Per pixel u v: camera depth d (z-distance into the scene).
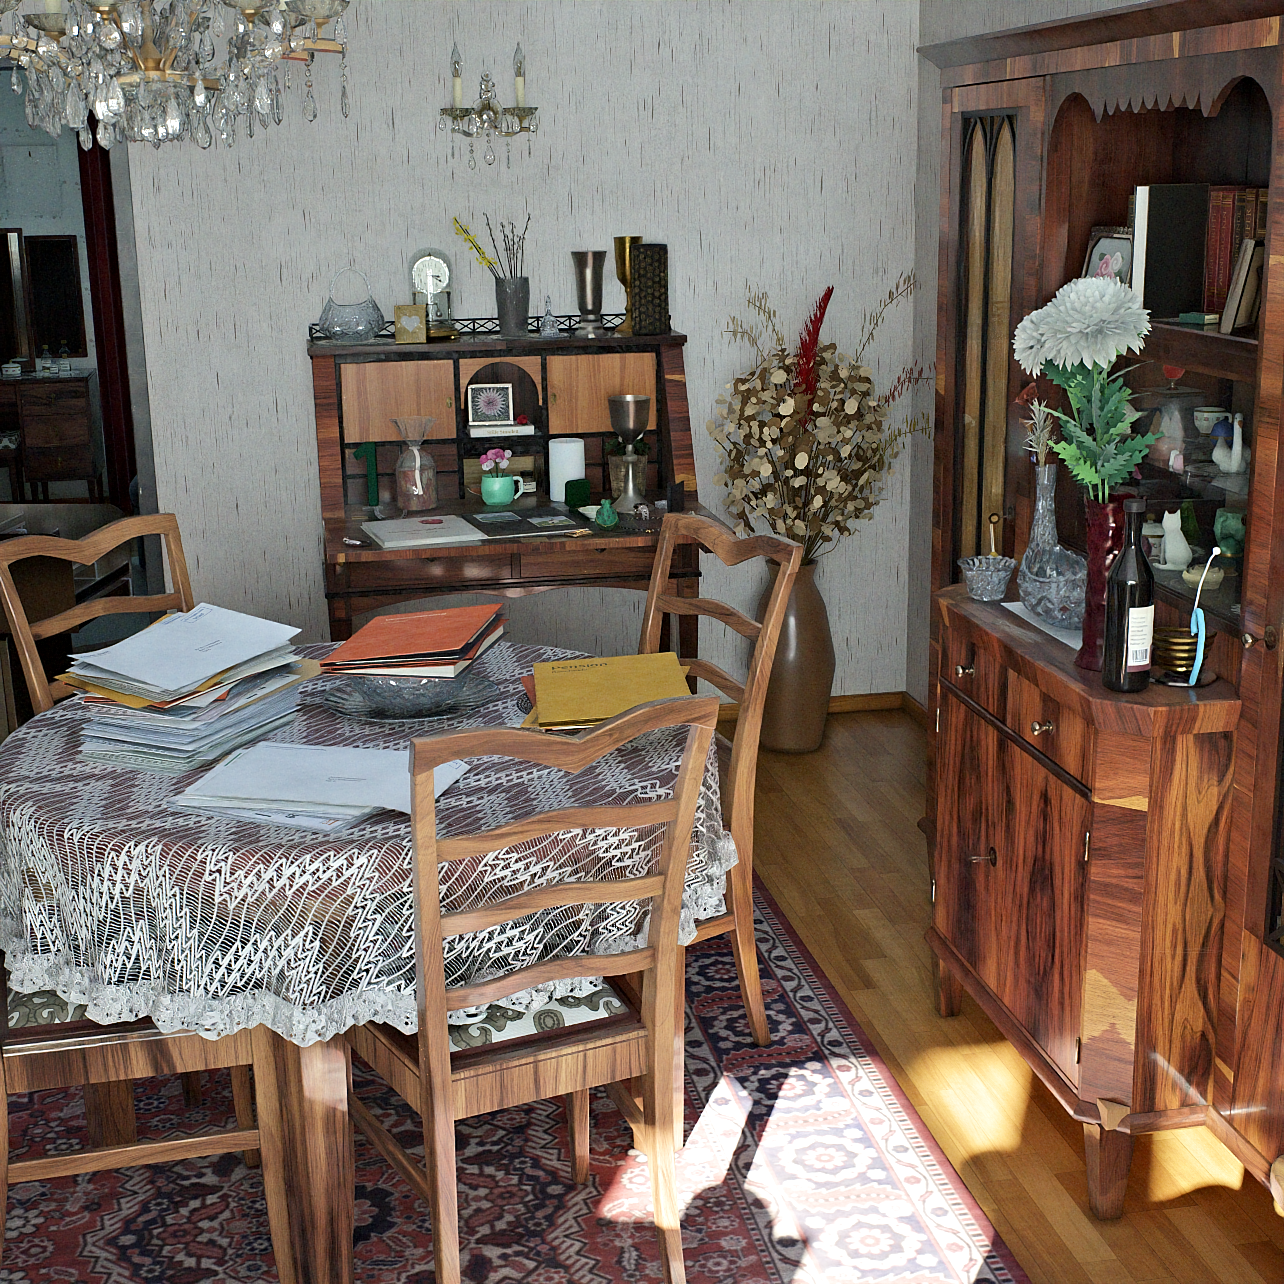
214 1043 2.710
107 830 2.609
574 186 5.306
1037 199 3.448
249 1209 3.099
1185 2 2.755
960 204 3.850
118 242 5.100
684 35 5.260
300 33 5.066
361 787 2.717
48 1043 2.655
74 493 9.677
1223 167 3.494
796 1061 3.576
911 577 5.763
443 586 5.031
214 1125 3.374
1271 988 2.772
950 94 3.861
